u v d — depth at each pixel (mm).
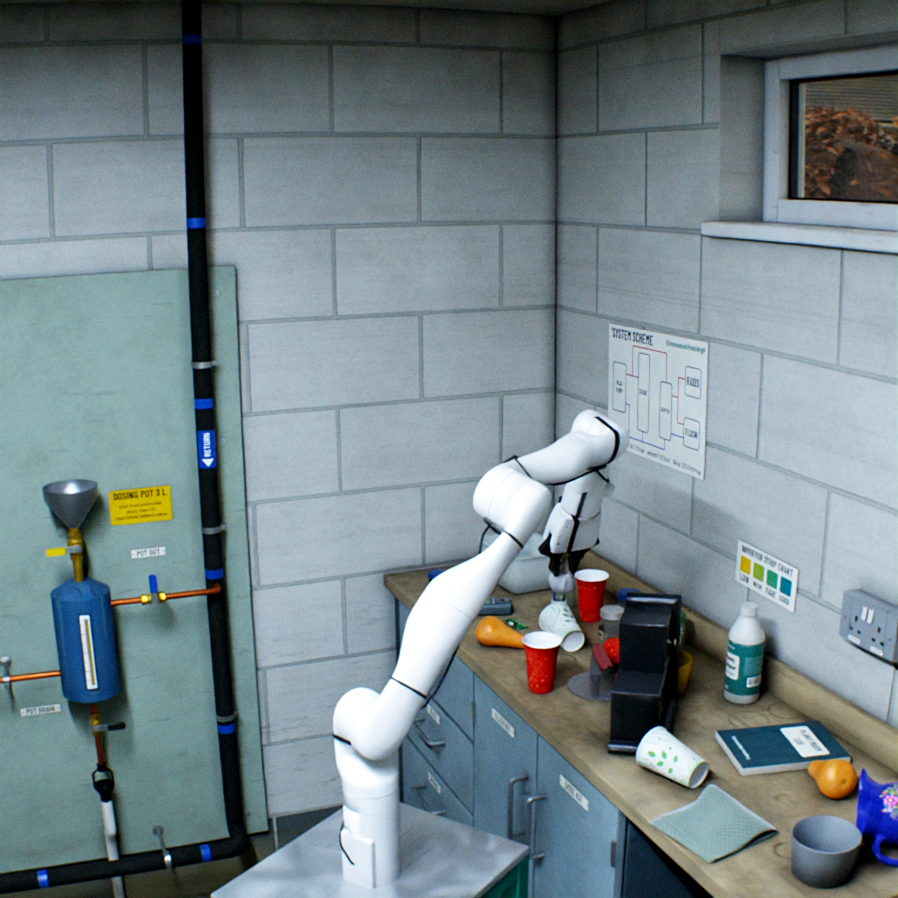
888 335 1851
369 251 2776
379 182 2747
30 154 2424
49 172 2451
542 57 2834
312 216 2703
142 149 2517
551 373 3035
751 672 2158
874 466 1915
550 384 3041
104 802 2662
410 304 2845
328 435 2837
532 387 3023
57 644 2537
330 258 2742
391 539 2962
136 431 2632
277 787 2990
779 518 2188
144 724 2789
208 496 2654
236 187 2619
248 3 2532
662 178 2456
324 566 2907
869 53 1950
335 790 3059
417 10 2688
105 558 2666
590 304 2823
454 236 2850
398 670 1722
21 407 2517
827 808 1776
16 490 2551
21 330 2481
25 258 2470
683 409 2471
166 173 2550
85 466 2603
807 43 1969
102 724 2747
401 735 1727
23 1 2317
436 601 1744
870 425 1916
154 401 2634
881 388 1881
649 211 2522
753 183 2292
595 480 2077
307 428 2812
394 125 2729
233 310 2659
